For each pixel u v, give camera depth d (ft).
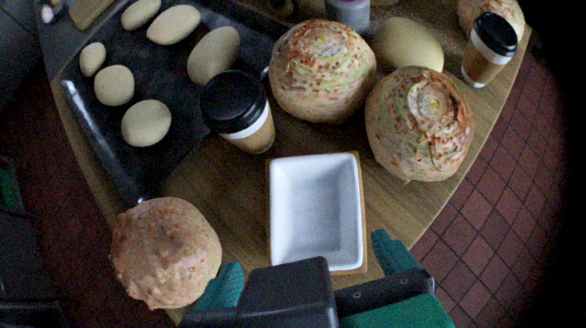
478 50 0.768
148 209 0.851
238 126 0.828
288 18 1.325
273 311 0.254
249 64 1.274
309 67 0.833
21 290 3.324
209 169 1.179
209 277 0.862
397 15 1.174
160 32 1.347
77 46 1.863
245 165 1.143
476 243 3.082
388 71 1.101
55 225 5.179
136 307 4.131
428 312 0.244
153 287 0.759
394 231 0.919
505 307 2.567
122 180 1.239
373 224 0.948
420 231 0.890
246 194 1.106
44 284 4.002
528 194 2.946
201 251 0.814
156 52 1.484
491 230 3.049
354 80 0.827
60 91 1.725
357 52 0.823
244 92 0.834
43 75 7.404
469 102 0.959
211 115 0.835
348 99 0.860
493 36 0.667
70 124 1.553
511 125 3.331
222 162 1.173
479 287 2.858
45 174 5.761
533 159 3.043
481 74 0.849
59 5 2.346
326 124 1.105
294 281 0.301
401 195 0.948
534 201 2.869
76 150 1.460
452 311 2.892
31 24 6.087
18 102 7.596
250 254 1.032
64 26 2.136
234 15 1.393
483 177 3.310
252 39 1.319
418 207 0.917
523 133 3.216
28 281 3.655
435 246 3.281
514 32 0.630
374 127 0.814
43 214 5.406
